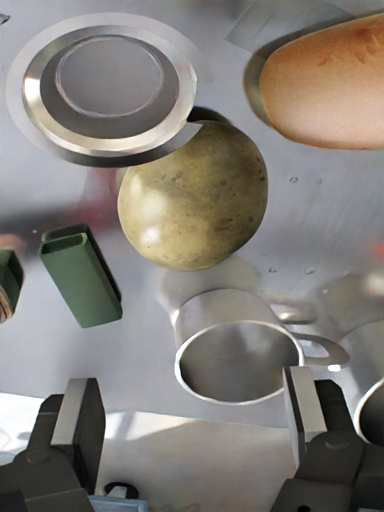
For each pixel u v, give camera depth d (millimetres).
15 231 441
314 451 172
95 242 449
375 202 454
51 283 457
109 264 455
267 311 441
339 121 384
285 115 390
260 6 400
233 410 508
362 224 460
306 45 377
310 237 460
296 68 376
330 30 381
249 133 430
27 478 169
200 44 406
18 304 461
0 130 416
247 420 512
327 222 457
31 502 154
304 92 379
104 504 1482
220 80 415
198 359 473
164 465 1578
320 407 191
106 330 473
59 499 154
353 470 164
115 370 486
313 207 452
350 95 374
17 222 439
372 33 368
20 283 455
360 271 473
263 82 388
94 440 203
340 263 469
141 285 463
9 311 420
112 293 444
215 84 416
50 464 174
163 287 465
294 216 453
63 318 467
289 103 385
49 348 475
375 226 461
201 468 1590
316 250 464
